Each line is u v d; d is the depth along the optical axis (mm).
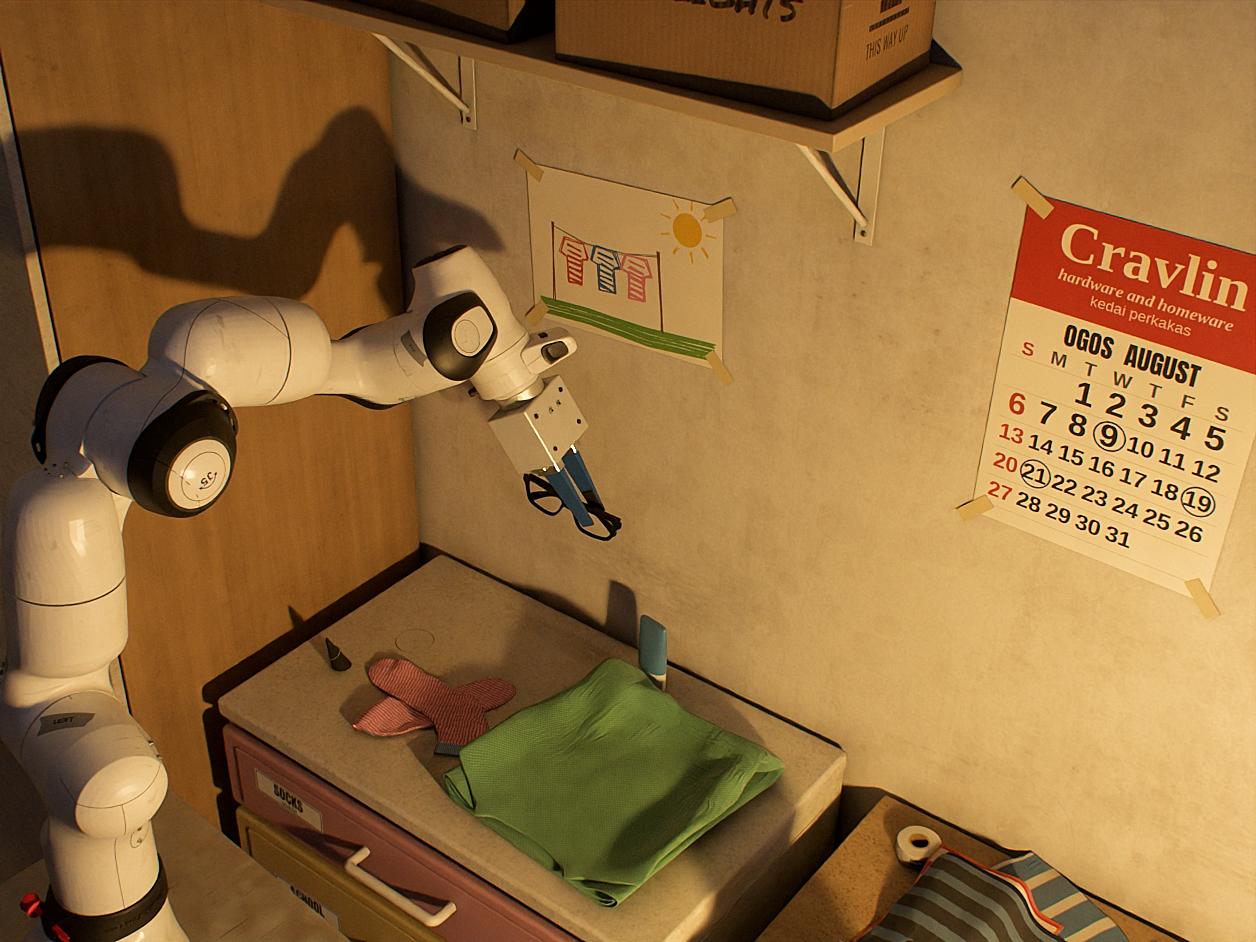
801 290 1762
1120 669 1707
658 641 2055
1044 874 1875
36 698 1510
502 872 1818
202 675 2108
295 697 2079
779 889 1973
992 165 1551
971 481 1726
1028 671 1788
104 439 1404
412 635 2198
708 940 1834
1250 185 1401
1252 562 1555
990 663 1817
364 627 2212
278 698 2076
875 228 1666
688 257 1843
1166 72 1406
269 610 2174
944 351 1677
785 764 1982
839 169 1664
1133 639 1681
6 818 2431
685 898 1786
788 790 1941
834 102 1378
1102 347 1557
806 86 1382
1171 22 1384
